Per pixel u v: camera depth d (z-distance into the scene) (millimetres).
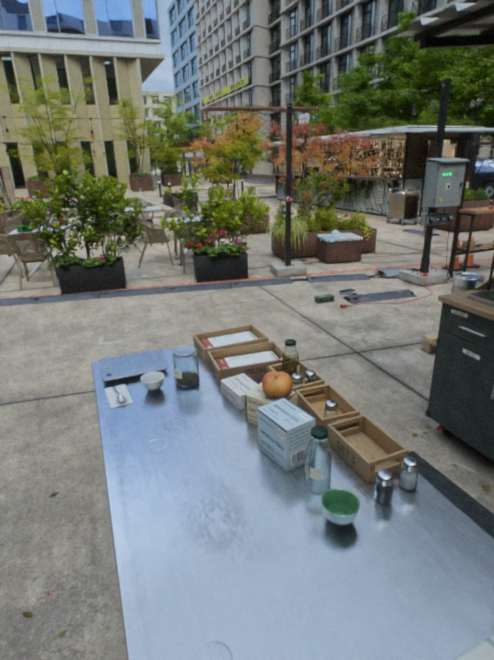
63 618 1701
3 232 10235
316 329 4500
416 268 6215
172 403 1461
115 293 5875
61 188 5809
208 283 6177
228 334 1955
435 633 731
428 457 2536
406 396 3188
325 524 957
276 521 969
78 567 1915
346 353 3923
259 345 1775
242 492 1057
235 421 1348
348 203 14427
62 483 2428
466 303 2278
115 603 1752
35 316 5188
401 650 708
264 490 1061
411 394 3212
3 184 16061
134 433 1305
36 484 2427
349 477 1095
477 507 2160
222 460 1173
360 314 4887
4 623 1689
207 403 1454
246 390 1417
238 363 1681
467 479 2355
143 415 1397
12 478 2481
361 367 3652
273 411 1154
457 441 2669
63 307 5487
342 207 14810
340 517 914
